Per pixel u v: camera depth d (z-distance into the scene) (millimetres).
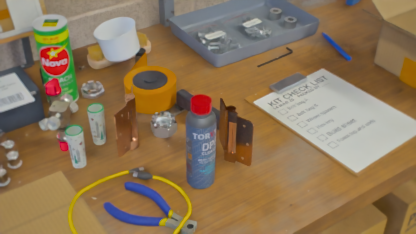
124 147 1068
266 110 1159
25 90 1085
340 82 1245
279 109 1162
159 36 1417
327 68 1299
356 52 1358
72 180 994
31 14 1139
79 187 980
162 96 1128
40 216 916
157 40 1400
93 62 1278
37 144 1074
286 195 967
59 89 1091
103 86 1234
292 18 1451
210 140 916
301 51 1361
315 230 941
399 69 1254
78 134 972
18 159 1001
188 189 978
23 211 924
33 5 1138
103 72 1280
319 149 1061
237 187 982
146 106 1134
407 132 1103
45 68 1123
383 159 1039
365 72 1286
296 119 1135
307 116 1143
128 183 967
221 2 1581
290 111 1157
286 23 1441
